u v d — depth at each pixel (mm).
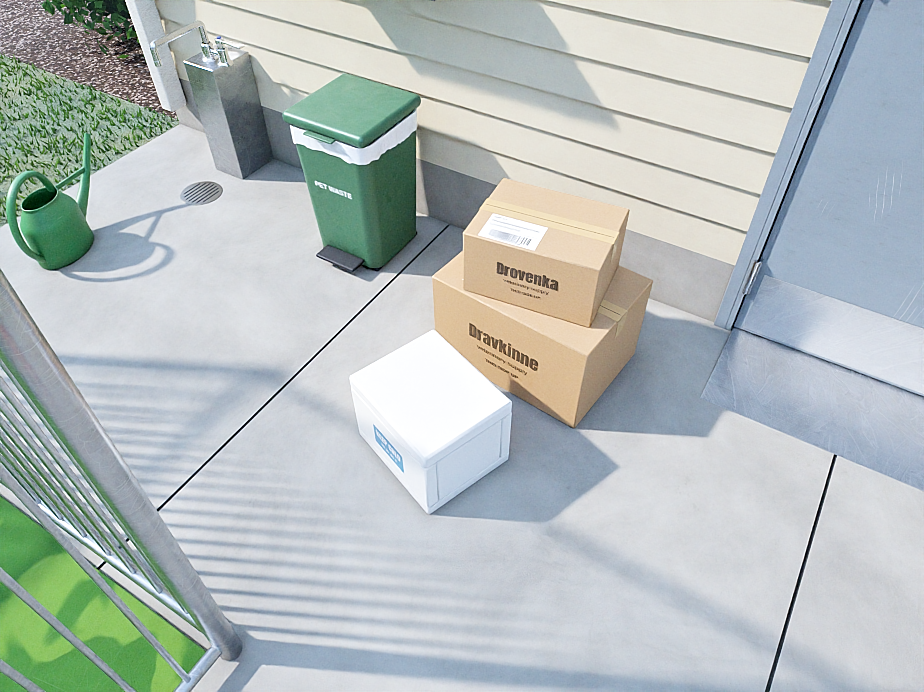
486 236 1588
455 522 1597
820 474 1677
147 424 1798
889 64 1394
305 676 1368
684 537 1566
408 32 1974
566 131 1897
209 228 2371
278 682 1361
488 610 1456
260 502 1637
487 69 1907
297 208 2447
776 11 1448
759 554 1537
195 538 1575
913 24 1332
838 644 1402
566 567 1520
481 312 1725
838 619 1436
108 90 3070
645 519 1598
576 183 1997
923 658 1382
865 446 1730
